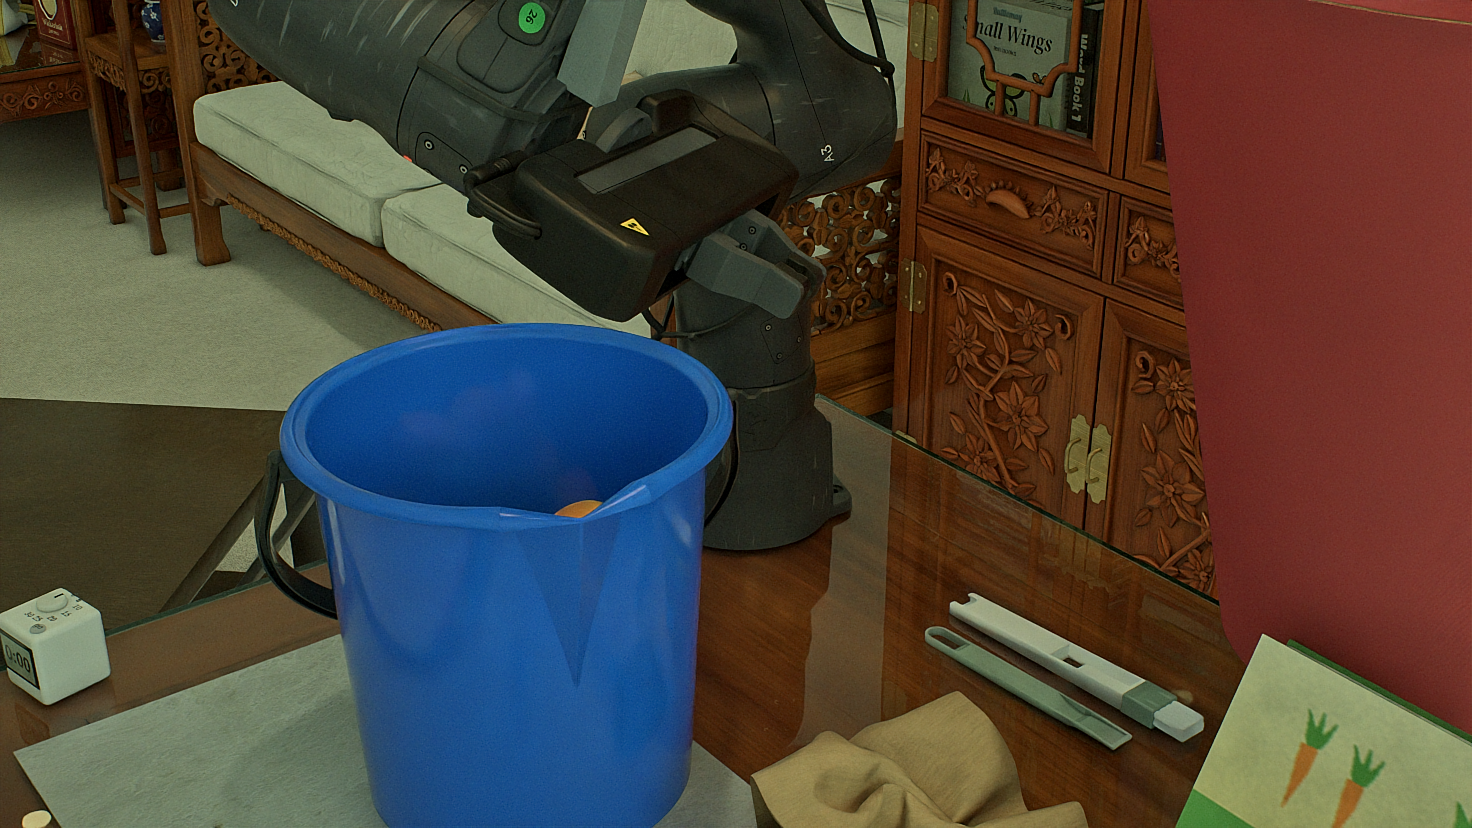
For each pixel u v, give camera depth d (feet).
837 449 5.351
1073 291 8.414
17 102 15.111
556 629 3.300
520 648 3.304
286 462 3.330
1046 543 4.829
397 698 3.436
